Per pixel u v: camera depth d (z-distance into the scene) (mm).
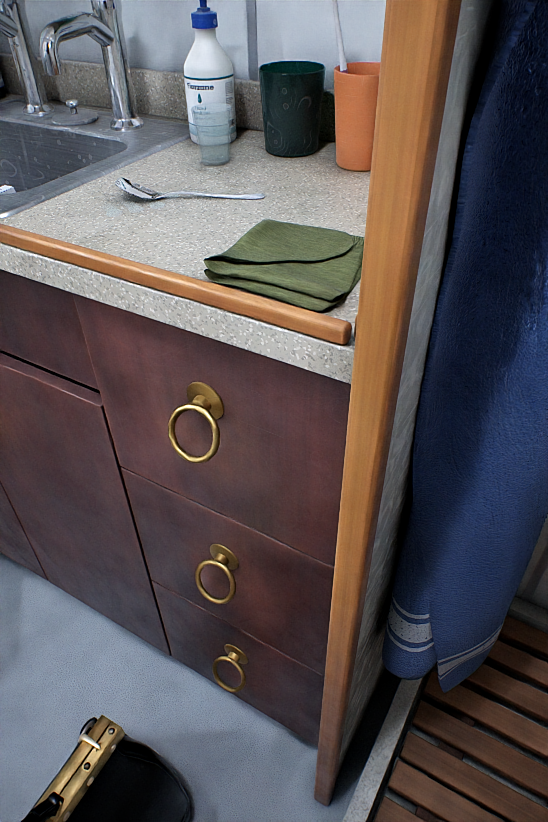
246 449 550
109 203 614
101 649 1127
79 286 517
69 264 508
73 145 834
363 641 681
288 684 826
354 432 396
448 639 681
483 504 543
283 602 690
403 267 306
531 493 521
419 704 969
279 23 724
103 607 1062
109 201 618
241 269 454
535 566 1037
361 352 353
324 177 662
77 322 604
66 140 836
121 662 1106
